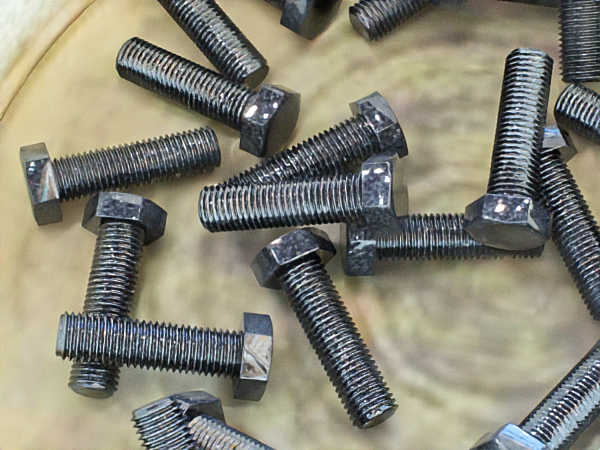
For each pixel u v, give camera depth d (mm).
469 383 608
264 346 581
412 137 659
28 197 628
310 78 674
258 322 590
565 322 619
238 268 634
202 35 664
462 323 620
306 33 669
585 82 670
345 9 690
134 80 663
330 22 682
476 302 624
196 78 648
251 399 593
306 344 617
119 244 613
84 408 607
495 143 607
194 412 573
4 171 656
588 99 642
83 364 595
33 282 632
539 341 616
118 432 602
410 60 677
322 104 668
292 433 600
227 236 640
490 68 675
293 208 597
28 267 634
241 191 607
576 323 619
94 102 670
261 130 629
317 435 600
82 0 690
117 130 664
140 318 624
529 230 585
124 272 610
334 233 639
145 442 550
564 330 618
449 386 608
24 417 605
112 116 667
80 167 628
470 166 652
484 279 628
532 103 608
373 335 618
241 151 658
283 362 614
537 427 561
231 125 648
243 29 687
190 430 553
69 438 601
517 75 613
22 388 610
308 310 600
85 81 676
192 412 572
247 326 585
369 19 665
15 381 612
